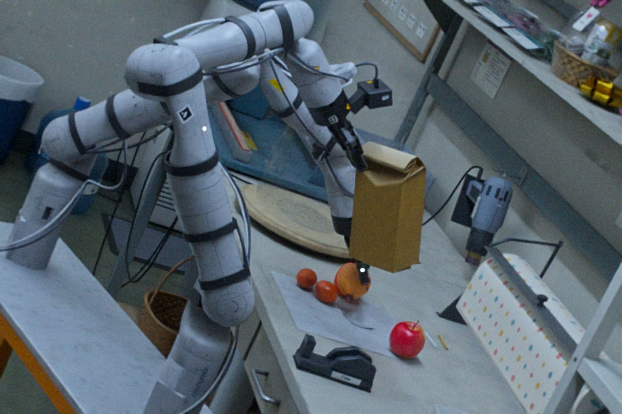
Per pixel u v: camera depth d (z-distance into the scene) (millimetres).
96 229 5639
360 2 5496
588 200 3505
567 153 3671
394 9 5106
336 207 3037
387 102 2667
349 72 2661
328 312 3091
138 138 6196
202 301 2493
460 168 4223
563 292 3478
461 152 4251
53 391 2633
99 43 6005
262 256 3255
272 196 3579
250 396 3467
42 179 2974
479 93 4264
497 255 3286
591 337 2495
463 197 3869
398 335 2990
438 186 4324
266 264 3216
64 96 6057
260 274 3138
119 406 2618
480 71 4301
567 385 2519
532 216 3735
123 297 5124
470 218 3879
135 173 6249
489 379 3129
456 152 4282
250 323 3113
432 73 4495
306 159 4103
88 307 2965
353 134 2686
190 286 4852
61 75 6021
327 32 5749
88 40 5991
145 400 2683
